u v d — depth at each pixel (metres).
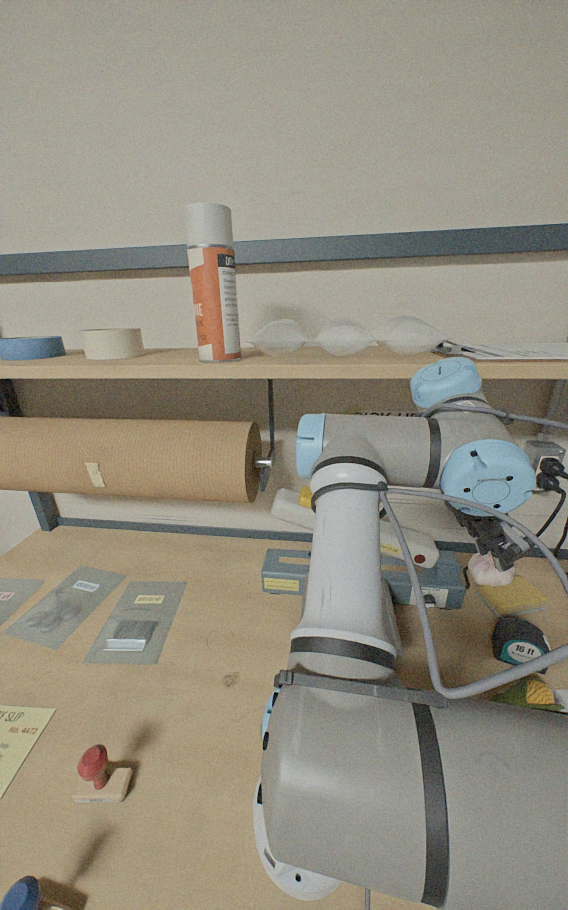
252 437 0.638
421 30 0.518
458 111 0.548
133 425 0.643
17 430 0.659
